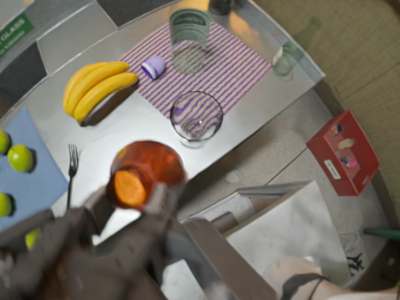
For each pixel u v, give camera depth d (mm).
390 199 1254
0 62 467
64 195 422
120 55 494
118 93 474
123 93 475
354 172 1408
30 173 421
